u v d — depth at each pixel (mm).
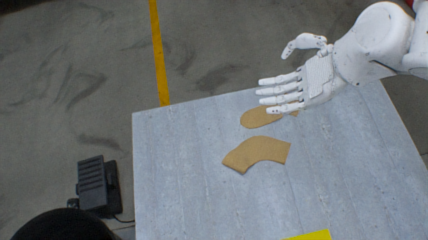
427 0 365
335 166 860
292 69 1983
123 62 2210
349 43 447
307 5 2283
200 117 1003
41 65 2320
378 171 835
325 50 531
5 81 2286
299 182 851
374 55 410
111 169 1732
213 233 808
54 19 2611
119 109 1992
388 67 470
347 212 790
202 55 2144
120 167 1772
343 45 458
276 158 894
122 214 1623
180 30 2306
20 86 2233
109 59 2246
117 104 2016
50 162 1849
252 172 884
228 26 2263
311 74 546
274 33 2169
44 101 2118
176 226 830
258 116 974
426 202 772
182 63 2128
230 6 2379
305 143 909
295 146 908
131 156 1801
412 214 762
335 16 2188
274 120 958
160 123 1011
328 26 2144
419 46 365
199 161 923
